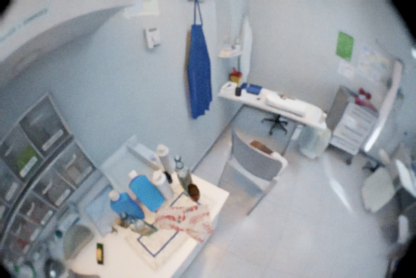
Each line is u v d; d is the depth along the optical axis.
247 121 2.324
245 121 2.327
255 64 2.037
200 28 0.778
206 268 0.866
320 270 0.555
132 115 0.700
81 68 0.366
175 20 0.643
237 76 1.519
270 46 1.683
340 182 1.230
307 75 1.605
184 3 0.613
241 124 2.273
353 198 0.985
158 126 0.914
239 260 0.894
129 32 0.469
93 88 0.453
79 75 0.372
